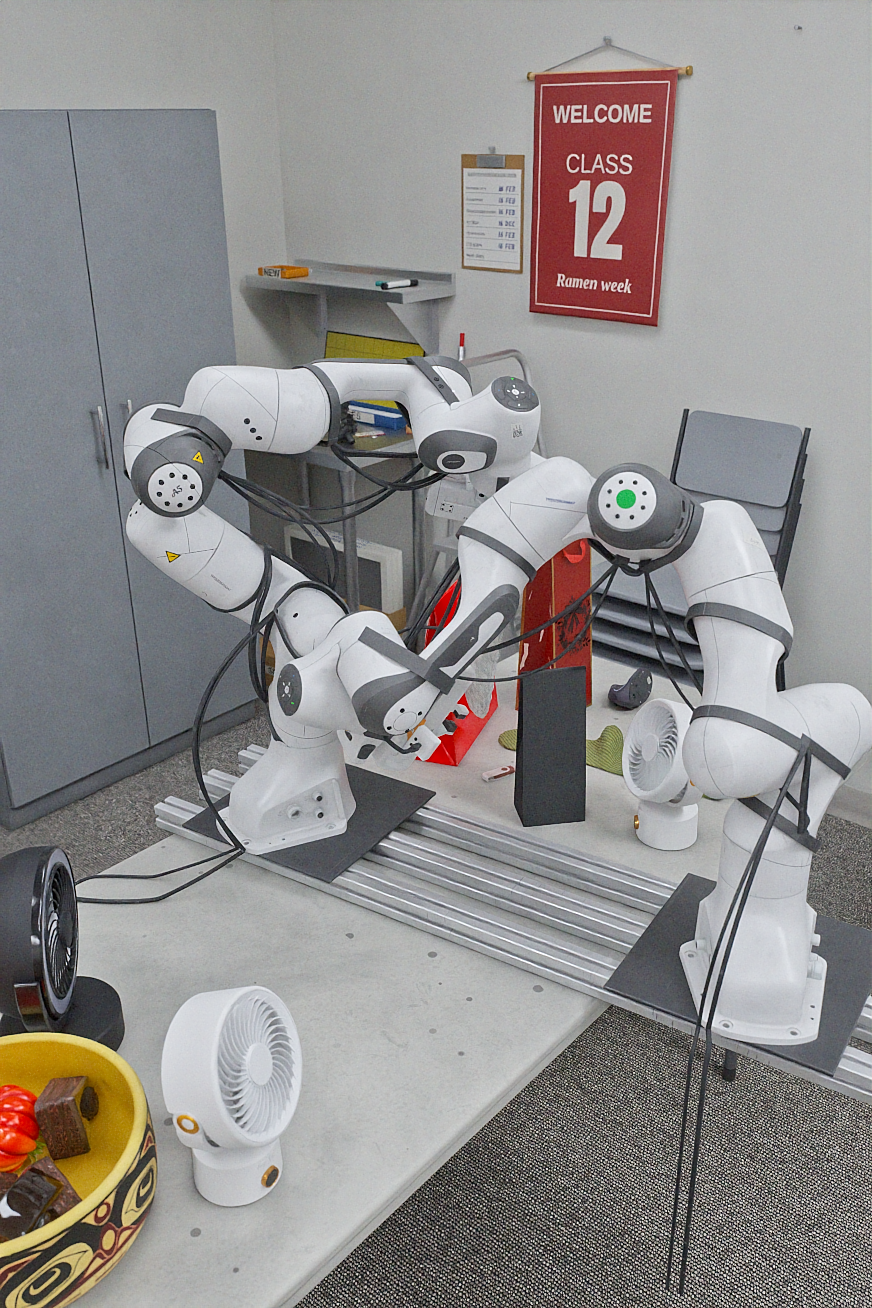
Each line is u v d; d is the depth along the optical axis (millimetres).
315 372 1584
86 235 2934
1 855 3188
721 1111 2343
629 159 3067
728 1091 2390
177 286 3176
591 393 3409
